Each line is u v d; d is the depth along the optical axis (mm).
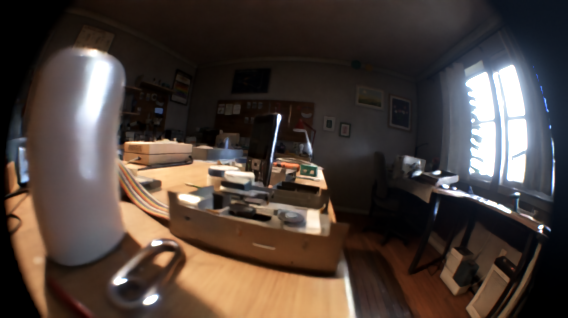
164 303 55
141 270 70
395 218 2416
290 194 200
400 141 2266
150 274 70
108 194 74
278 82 2552
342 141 2478
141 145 379
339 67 2309
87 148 52
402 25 1010
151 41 1545
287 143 2660
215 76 2762
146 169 346
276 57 2465
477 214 808
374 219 2346
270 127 279
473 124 952
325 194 193
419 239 1636
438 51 1080
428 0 460
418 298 725
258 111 2660
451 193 824
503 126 470
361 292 902
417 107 2102
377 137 2348
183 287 70
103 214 67
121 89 74
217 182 263
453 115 1155
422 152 2012
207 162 621
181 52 2158
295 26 1588
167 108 2413
